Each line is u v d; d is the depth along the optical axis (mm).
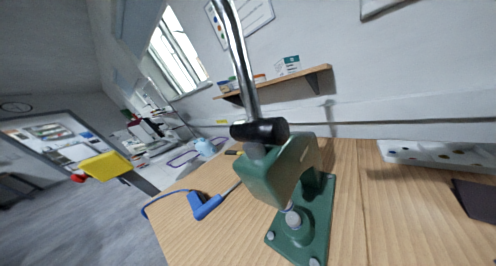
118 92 2462
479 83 298
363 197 250
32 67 1657
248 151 116
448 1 258
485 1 240
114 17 967
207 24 572
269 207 278
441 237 172
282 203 124
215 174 459
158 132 892
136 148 1477
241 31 106
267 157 120
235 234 240
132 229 1098
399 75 358
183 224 289
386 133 465
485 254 150
